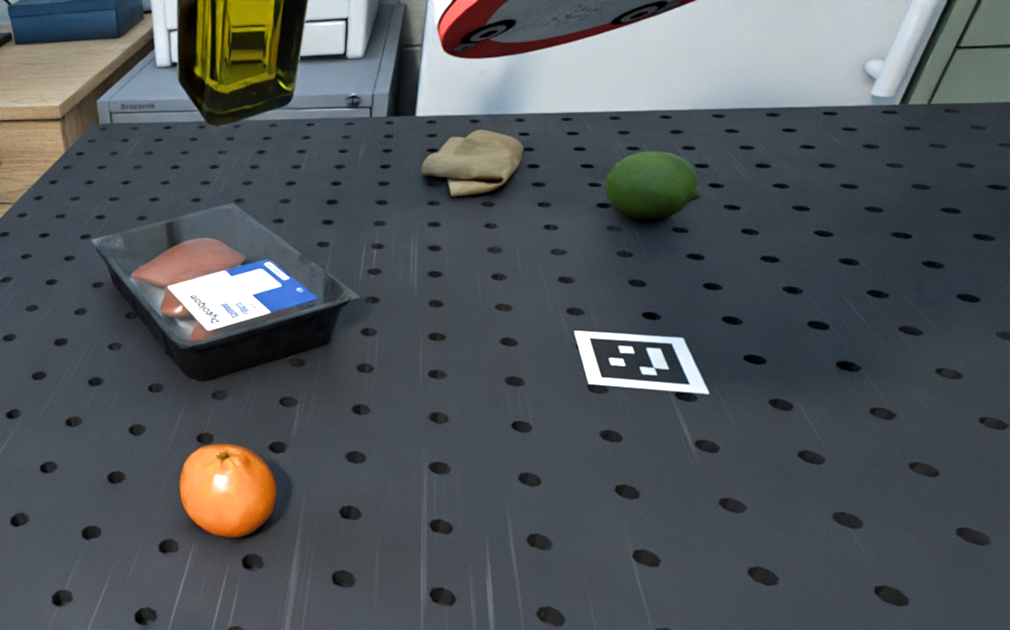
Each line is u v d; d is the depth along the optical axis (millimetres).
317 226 787
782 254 630
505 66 1066
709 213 700
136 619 430
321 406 551
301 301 585
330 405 550
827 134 801
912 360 507
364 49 1298
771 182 732
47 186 986
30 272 790
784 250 634
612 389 523
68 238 846
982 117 784
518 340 583
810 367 515
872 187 699
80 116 1373
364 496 474
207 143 1036
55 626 427
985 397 472
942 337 521
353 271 702
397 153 917
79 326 688
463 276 669
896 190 689
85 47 1586
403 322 624
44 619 432
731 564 401
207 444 534
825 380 503
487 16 157
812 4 914
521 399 528
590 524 434
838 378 502
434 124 978
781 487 437
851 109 844
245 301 596
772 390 502
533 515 444
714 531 419
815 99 964
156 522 480
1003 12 907
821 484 435
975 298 552
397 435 515
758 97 984
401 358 584
